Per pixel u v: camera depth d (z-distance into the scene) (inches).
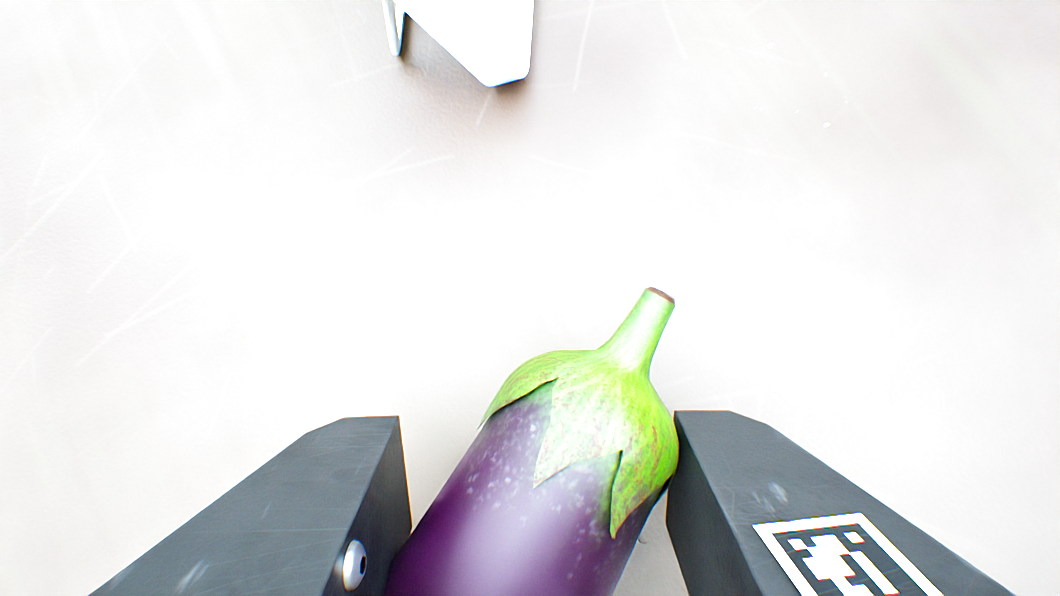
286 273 5.21
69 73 5.91
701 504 3.19
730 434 3.50
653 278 4.89
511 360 4.86
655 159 5.11
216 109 5.64
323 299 5.13
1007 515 4.27
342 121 5.48
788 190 4.94
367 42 5.63
